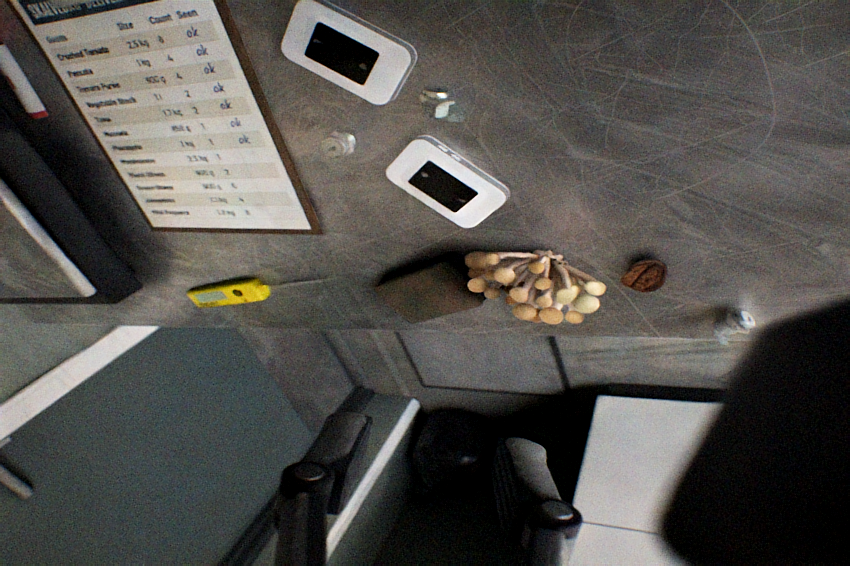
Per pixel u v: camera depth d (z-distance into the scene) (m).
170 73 0.504
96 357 1.100
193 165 0.571
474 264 0.477
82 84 0.550
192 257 0.682
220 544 1.635
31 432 1.213
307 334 2.018
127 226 0.686
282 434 1.885
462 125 0.444
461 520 1.994
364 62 0.421
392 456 2.055
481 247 0.518
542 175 0.449
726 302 0.468
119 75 0.526
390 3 0.402
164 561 1.473
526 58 0.395
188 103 0.520
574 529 0.126
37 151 0.650
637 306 0.502
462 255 0.533
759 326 0.473
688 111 0.381
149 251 0.705
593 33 0.370
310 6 0.410
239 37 0.458
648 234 0.452
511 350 1.820
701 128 0.385
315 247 0.596
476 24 0.391
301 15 0.417
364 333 2.040
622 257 0.474
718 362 1.570
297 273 0.635
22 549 1.195
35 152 0.628
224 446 1.670
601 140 0.414
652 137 0.401
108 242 0.700
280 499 0.130
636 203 0.438
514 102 0.418
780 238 0.417
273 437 1.848
